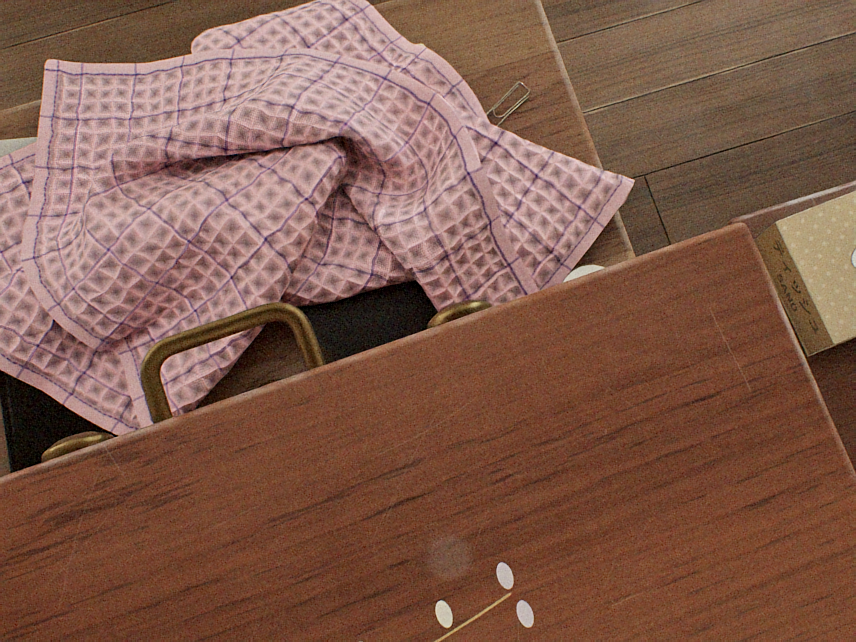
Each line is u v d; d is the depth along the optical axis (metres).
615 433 0.290
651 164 1.440
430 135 0.492
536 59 0.533
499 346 0.294
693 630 0.279
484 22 0.537
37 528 0.282
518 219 0.489
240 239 0.455
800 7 1.492
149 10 1.476
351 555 0.282
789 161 1.444
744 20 1.486
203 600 0.279
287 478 0.286
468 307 0.388
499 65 0.532
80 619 0.277
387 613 0.279
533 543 0.283
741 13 1.488
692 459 0.289
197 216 0.453
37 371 0.473
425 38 0.535
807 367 0.295
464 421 0.290
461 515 0.285
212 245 0.459
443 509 0.285
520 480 0.287
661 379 0.293
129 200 0.468
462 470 0.287
